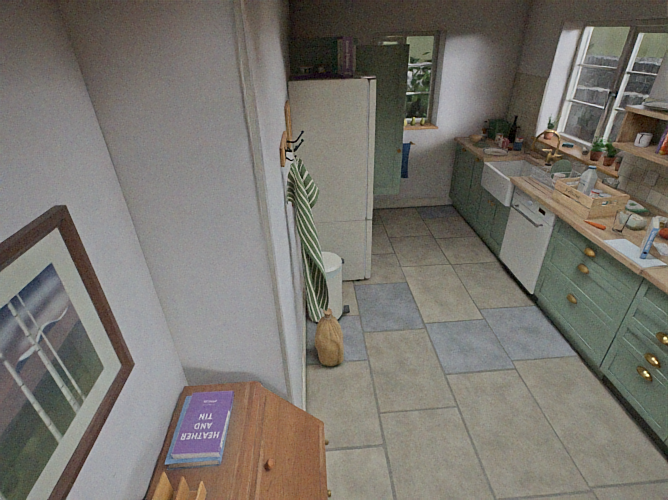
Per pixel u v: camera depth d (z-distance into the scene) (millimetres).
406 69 3119
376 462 2023
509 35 3970
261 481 1026
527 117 3982
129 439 919
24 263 607
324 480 1207
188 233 1026
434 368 2572
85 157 804
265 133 1212
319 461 1245
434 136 4471
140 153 906
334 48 2739
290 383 1540
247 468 1019
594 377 2475
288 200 1897
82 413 730
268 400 1244
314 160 2840
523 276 3186
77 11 753
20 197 620
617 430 2149
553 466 1982
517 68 4142
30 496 592
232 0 763
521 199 3142
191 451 1003
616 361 2257
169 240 1032
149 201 970
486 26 3911
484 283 3410
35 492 603
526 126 4010
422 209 4836
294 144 2767
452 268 3635
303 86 2567
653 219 2062
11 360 570
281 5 2442
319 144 2780
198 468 1014
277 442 1160
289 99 2604
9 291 574
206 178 950
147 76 822
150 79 825
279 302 1312
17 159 618
